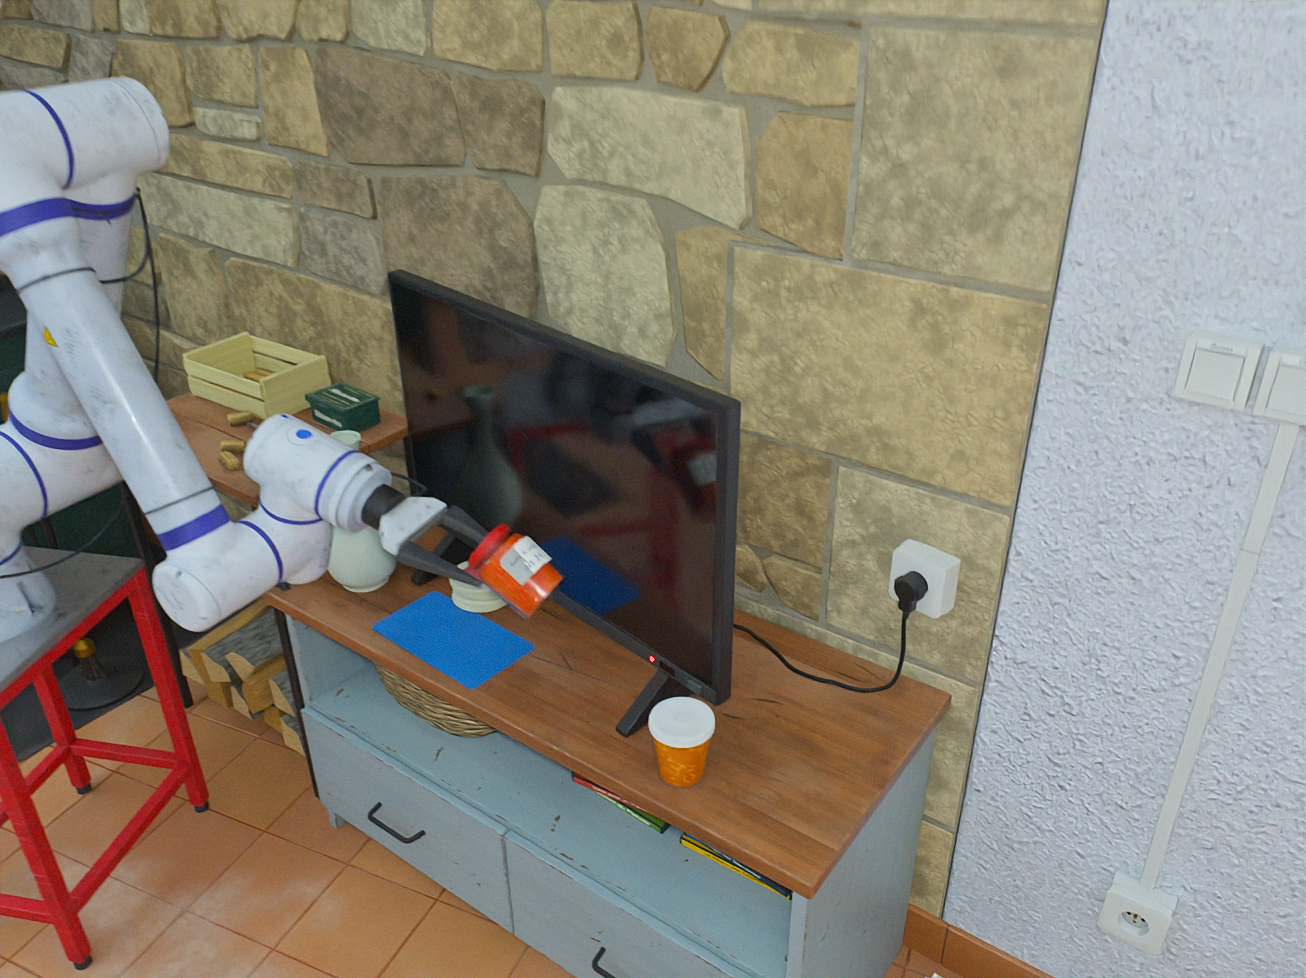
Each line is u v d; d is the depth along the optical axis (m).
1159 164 1.100
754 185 1.409
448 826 1.711
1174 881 1.433
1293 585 1.187
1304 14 0.979
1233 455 1.170
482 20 1.575
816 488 1.540
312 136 1.915
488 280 1.778
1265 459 1.152
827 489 1.528
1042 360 1.265
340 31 1.763
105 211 1.364
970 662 1.493
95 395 1.260
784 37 1.299
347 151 1.867
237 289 2.276
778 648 1.613
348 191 1.915
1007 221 1.218
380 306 1.987
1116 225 1.149
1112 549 1.299
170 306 2.461
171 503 1.293
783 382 1.496
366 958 1.779
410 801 1.757
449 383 1.623
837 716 1.475
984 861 1.623
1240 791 1.323
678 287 1.564
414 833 1.796
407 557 1.293
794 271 1.413
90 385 1.257
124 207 1.386
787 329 1.456
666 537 1.350
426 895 1.895
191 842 2.006
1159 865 1.425
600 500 1.431
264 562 1.359
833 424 1.473
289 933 1.824
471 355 1.548
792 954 1.329
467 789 1.685
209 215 2.217
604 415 1.358
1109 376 1.218
